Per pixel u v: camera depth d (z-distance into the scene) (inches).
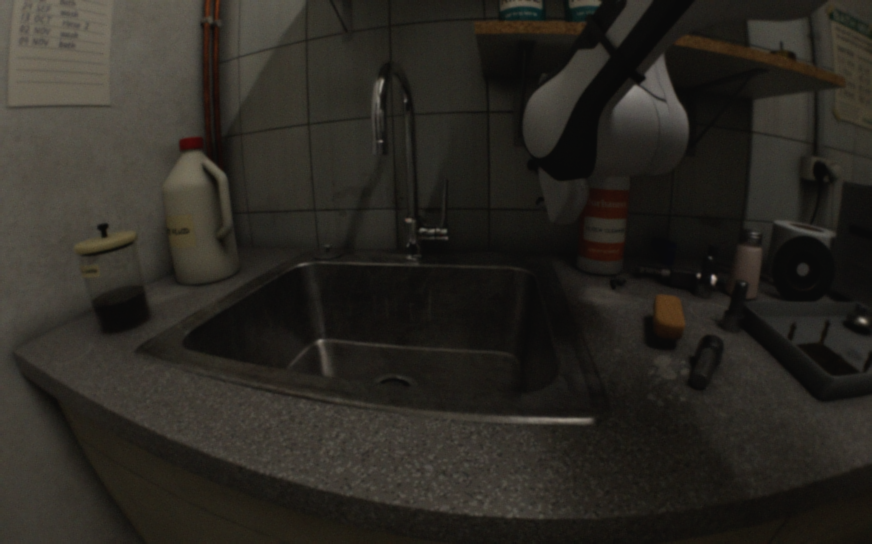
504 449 9.46
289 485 8.41
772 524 7.72
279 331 25.11
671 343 13.53
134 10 19.10
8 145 12.10
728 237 25.48
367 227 31.92
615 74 8.55
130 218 22.60
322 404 11.68
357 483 8.40
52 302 16.00
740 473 6.75
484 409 11.06
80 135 17.30
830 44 17.32
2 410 11.39
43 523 11.84
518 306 25.72
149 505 15.66
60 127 15.61
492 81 26.42
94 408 10.48
